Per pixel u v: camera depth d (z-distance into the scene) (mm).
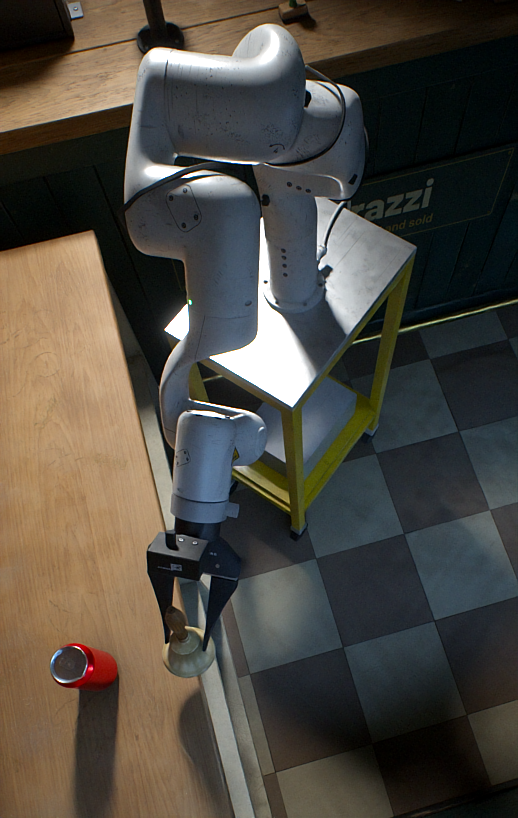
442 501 1825
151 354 1670
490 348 1965
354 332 1091
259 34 573
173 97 554
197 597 1307
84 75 1029
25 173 1084
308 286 1047
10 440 1014
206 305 613
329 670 1697
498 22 1054
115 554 958
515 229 1600
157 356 1685
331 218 1126
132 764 873
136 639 921
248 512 1826
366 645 1714
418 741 1642
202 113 558
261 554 1790
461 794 1604
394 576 1766
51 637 924
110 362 1052
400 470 1855
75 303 1086
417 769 1622
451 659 1699
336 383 1576
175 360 676
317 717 1663
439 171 1334
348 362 1959
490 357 1956
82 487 989
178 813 854
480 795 1526
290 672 1697
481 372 1942
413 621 1730
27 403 1033
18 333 1071
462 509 1818
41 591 944
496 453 1865
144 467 997
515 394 1919
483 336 1978
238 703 1580
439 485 1839
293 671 1698
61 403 1032
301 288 1041
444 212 1455
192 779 866
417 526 1805
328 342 1063
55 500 984
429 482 1843
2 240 1207
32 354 1059
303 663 1703
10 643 923
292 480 1364
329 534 1803
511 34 1080
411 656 1703
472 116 1238
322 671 1697
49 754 878
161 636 922
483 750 1632
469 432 1885
